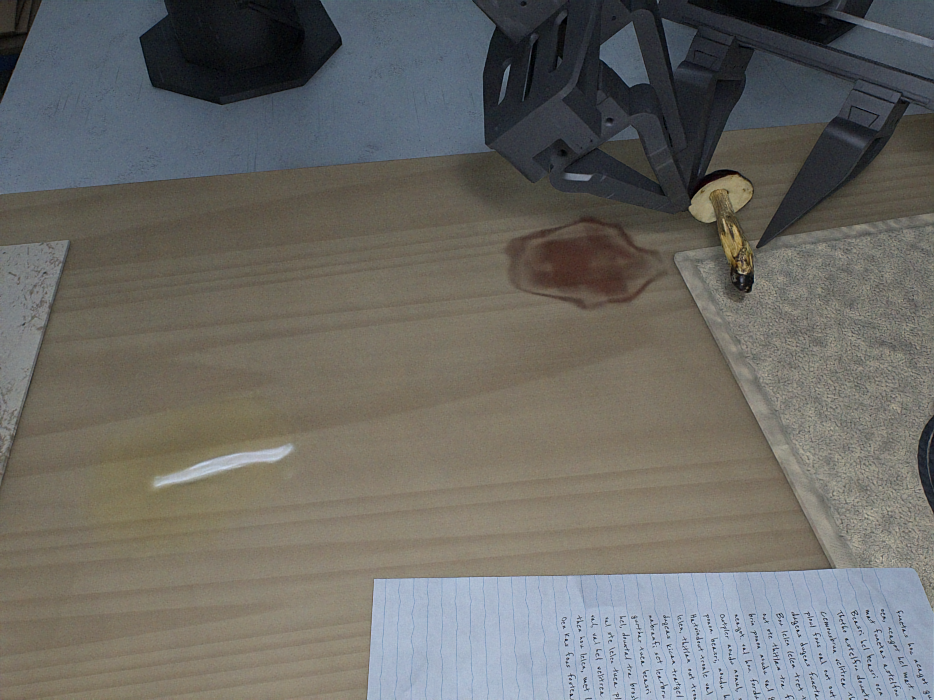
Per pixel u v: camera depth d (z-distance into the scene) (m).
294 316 0.443
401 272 0.466
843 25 0.740
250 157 0.622
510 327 0.438
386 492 0.371
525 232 0.488
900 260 0.467
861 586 0.337
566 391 0.409
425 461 0.382
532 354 0.425
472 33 0.747
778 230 0.344
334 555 0.350
